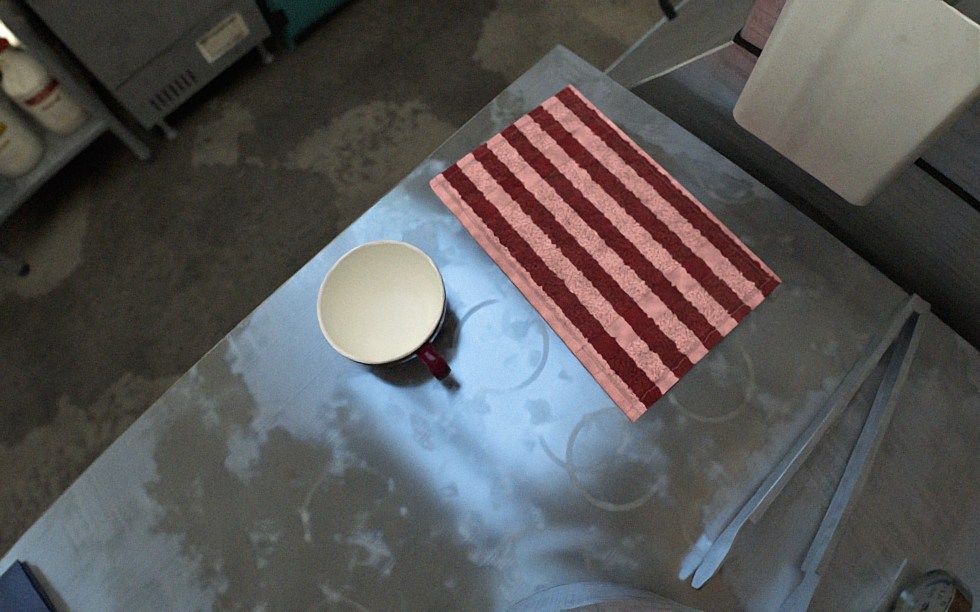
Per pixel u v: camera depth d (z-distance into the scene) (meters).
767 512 0.392
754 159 0.523
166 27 1.348
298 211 1.512
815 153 0.334
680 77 0.519
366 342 0.449
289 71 1.714
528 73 0.561
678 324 0.447
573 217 0.490
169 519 0.408
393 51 1.723
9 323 1.422
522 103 0.547
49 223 1.545
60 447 1.281
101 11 1.190
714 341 0.440
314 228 1.489
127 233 1.514
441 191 0.507
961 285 0.430
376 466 0.419
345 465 0.420
